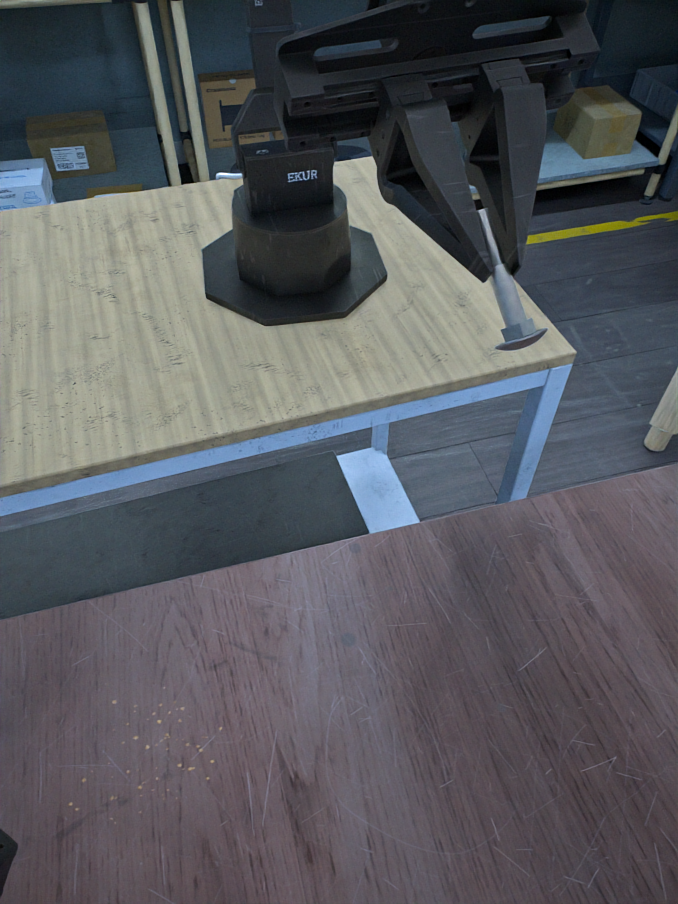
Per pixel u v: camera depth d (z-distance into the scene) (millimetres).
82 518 1176
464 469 1580
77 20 2186
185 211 860
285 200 696
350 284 741
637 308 1990
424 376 655
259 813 430
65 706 475
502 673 491
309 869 410
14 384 646
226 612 522
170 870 410
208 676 489
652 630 514
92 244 808
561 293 2040
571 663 496
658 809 433
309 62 294
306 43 291
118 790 439
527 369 674
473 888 404
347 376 655
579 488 604
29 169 1897
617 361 1834
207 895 402
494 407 1716
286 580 541
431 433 1656
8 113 2323
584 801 436
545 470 1578
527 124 296
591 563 553
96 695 480
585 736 462
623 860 414
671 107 2428
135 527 1164
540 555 557
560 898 401
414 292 747
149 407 626
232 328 704
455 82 309
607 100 2264
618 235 2253
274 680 487
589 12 2604
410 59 317
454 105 329
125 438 600
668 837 423
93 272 770
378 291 748
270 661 496
